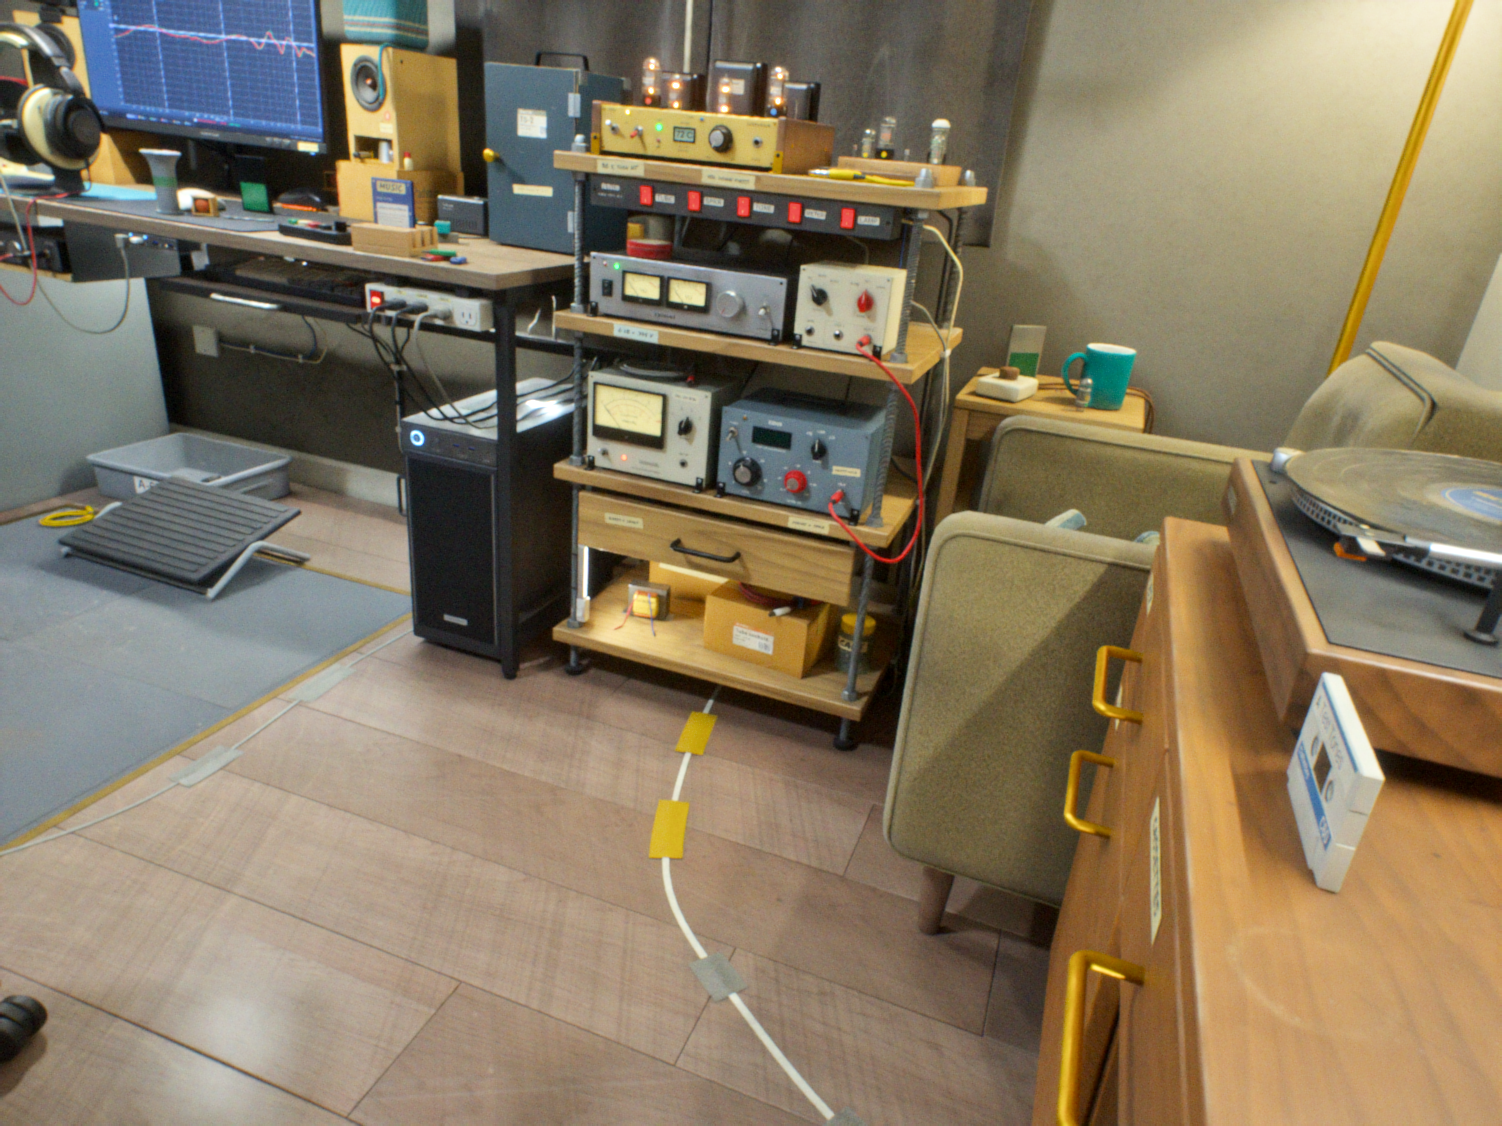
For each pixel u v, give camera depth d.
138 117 2.112
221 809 1.431
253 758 1.546
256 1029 1.102
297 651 1.857
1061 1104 0.432
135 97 2.099
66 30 2.111
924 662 1.129
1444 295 1.641
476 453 1.704
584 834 1.442
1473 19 1.516
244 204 1.943
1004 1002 1.223
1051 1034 0.919
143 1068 1.051
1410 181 1.605
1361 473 0.748
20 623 1.872
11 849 1.327
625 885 1.352
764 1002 1.189
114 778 1.478
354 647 1.886
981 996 1.229
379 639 1.924
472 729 1.666
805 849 1.454
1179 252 1.750
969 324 1.917
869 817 1.536
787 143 1.399
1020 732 1.106
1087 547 1.031
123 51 2.074
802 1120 1.052
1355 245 1.658
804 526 1.562
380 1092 1.043
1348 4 1.558
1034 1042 1.172
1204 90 1.658
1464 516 0.665
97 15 2.069
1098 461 1.485
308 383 2.556
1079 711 1.070
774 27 1.837
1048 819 1.128
